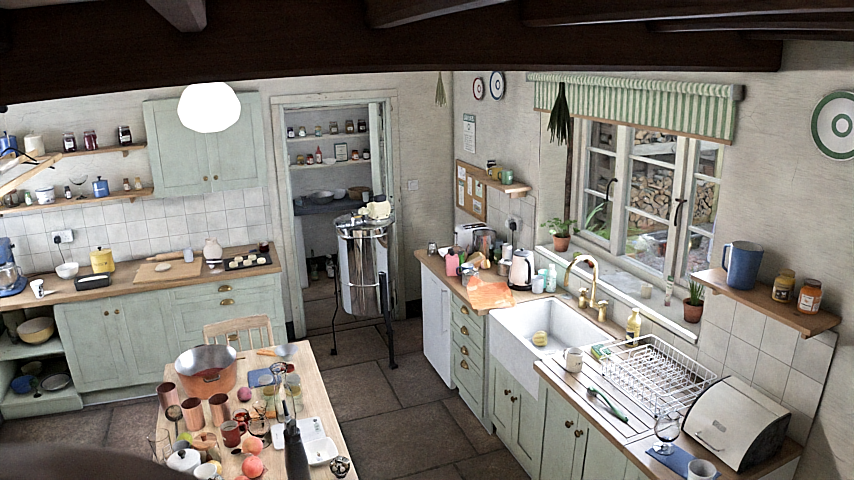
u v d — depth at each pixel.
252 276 3.768
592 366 2.458
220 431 2.161
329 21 1.206
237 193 4.131
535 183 3.488
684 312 2.479
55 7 0.997
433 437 3.367
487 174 3.762
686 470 1.763
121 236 3.899
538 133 3.366
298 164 5.660
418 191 4.673
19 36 0.985
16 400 3.412
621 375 2.338
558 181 3.497
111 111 3.651
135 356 3.623
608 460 2.097
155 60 1.101
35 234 3.660
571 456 2.351
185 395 2.533
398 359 4.291
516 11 1.351
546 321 3.225
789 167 1.784
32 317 3.807
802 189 1.745
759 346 1.984
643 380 2.324
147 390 3.775
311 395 2.545
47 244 3.710
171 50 1.107
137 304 3.536
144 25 1.073
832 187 1.633
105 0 1.030
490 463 3.118
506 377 2.995
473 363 3.327
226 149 3.733
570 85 2.952
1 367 3.485
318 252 6.100
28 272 3.706
